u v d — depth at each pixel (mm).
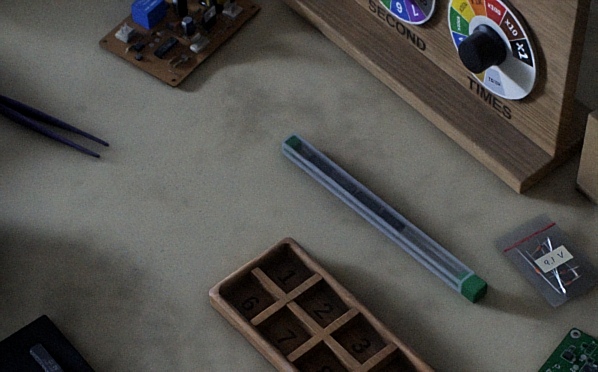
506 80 966
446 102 1010
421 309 929
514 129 996
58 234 964
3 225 968
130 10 1078
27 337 906
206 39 1052
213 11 1049
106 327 923
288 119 1018
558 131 961
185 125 1016
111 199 980
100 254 955
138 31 1062
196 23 1066
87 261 952
